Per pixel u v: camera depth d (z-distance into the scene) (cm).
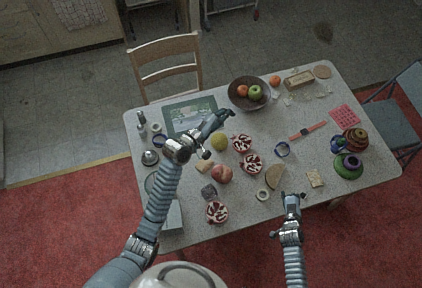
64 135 236.9
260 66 268.9
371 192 215.2
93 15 234.9
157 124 153.8
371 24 293.0
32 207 210.7
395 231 202.7
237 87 162.0
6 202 212.4
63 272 191.4
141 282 36.8
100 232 202.8
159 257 195.4
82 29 249.4
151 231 91.3
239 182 140.7
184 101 161.4
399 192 215.2
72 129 239.4
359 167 140.4
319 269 191.9
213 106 159.8
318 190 138.9
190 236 129.5
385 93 255.2
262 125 154.9
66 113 246.4
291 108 159.7
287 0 309.3
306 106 160.3
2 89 257.8
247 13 300.5
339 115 156.8
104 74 265.1
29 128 239.9
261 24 293.3
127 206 210.9
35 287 187.5
